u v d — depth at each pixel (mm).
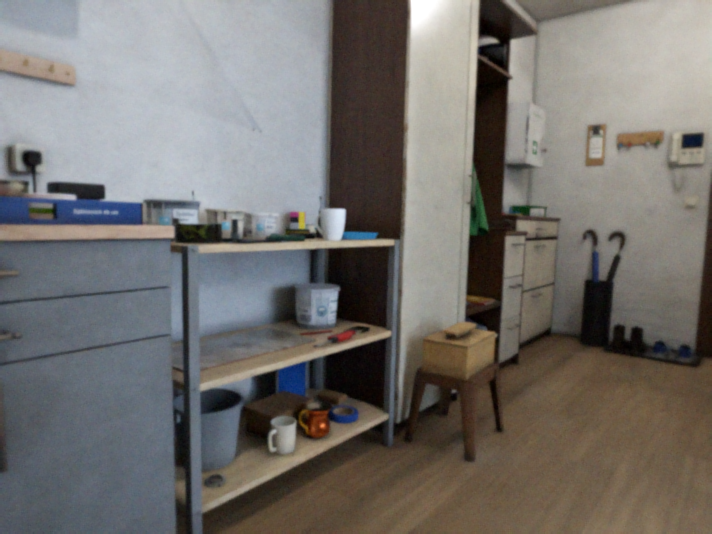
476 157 3151
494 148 3070
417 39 1865
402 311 1940
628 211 3589
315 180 2094
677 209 3391
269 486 1605
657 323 3513
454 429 2087
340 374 2164
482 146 3120
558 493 1599
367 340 1744
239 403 1460
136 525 1074
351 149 2044
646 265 3536
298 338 1676
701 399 2504
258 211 1868
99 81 1379
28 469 896
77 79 1333
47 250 893
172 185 1582
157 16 1493
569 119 3812
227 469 1437
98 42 1367
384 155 1938
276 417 1628
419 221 1998
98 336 978
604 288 3513
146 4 1463
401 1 1842
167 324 1096
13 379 866
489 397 2482
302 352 1529
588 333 3588
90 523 994
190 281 1165
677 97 3346
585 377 2841
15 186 1037
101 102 1388
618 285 3664
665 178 3425
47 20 1263
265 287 1927
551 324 3875
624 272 3632
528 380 2766
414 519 1444
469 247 2874
